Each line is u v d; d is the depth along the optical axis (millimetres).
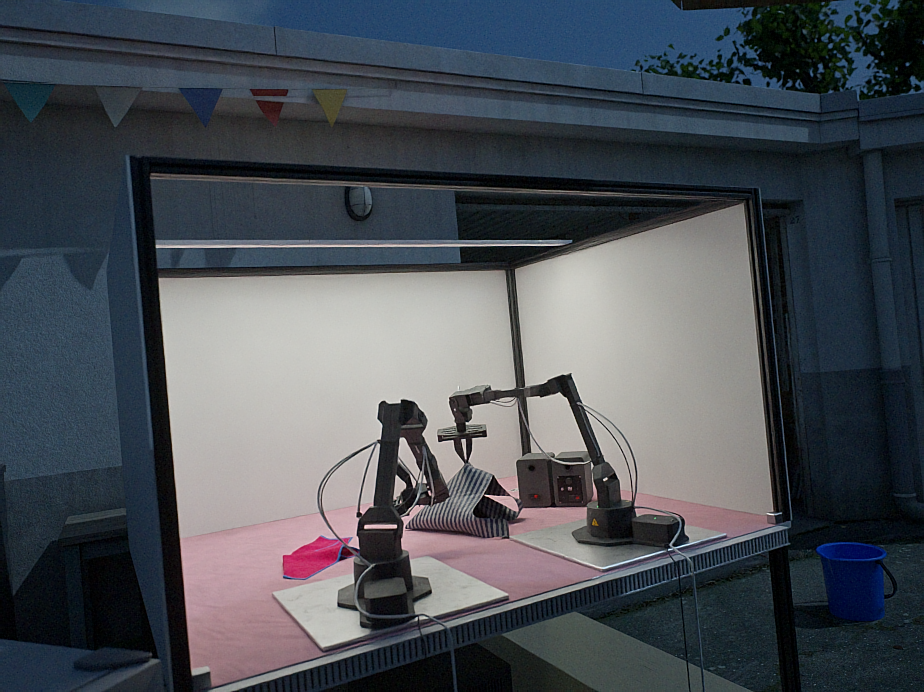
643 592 3571
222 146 2993
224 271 2435
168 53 2703
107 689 962
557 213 4136
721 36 13865
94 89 2624
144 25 2658
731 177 4293
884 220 4374
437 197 3421
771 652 2770
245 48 2818
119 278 1596
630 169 3953
